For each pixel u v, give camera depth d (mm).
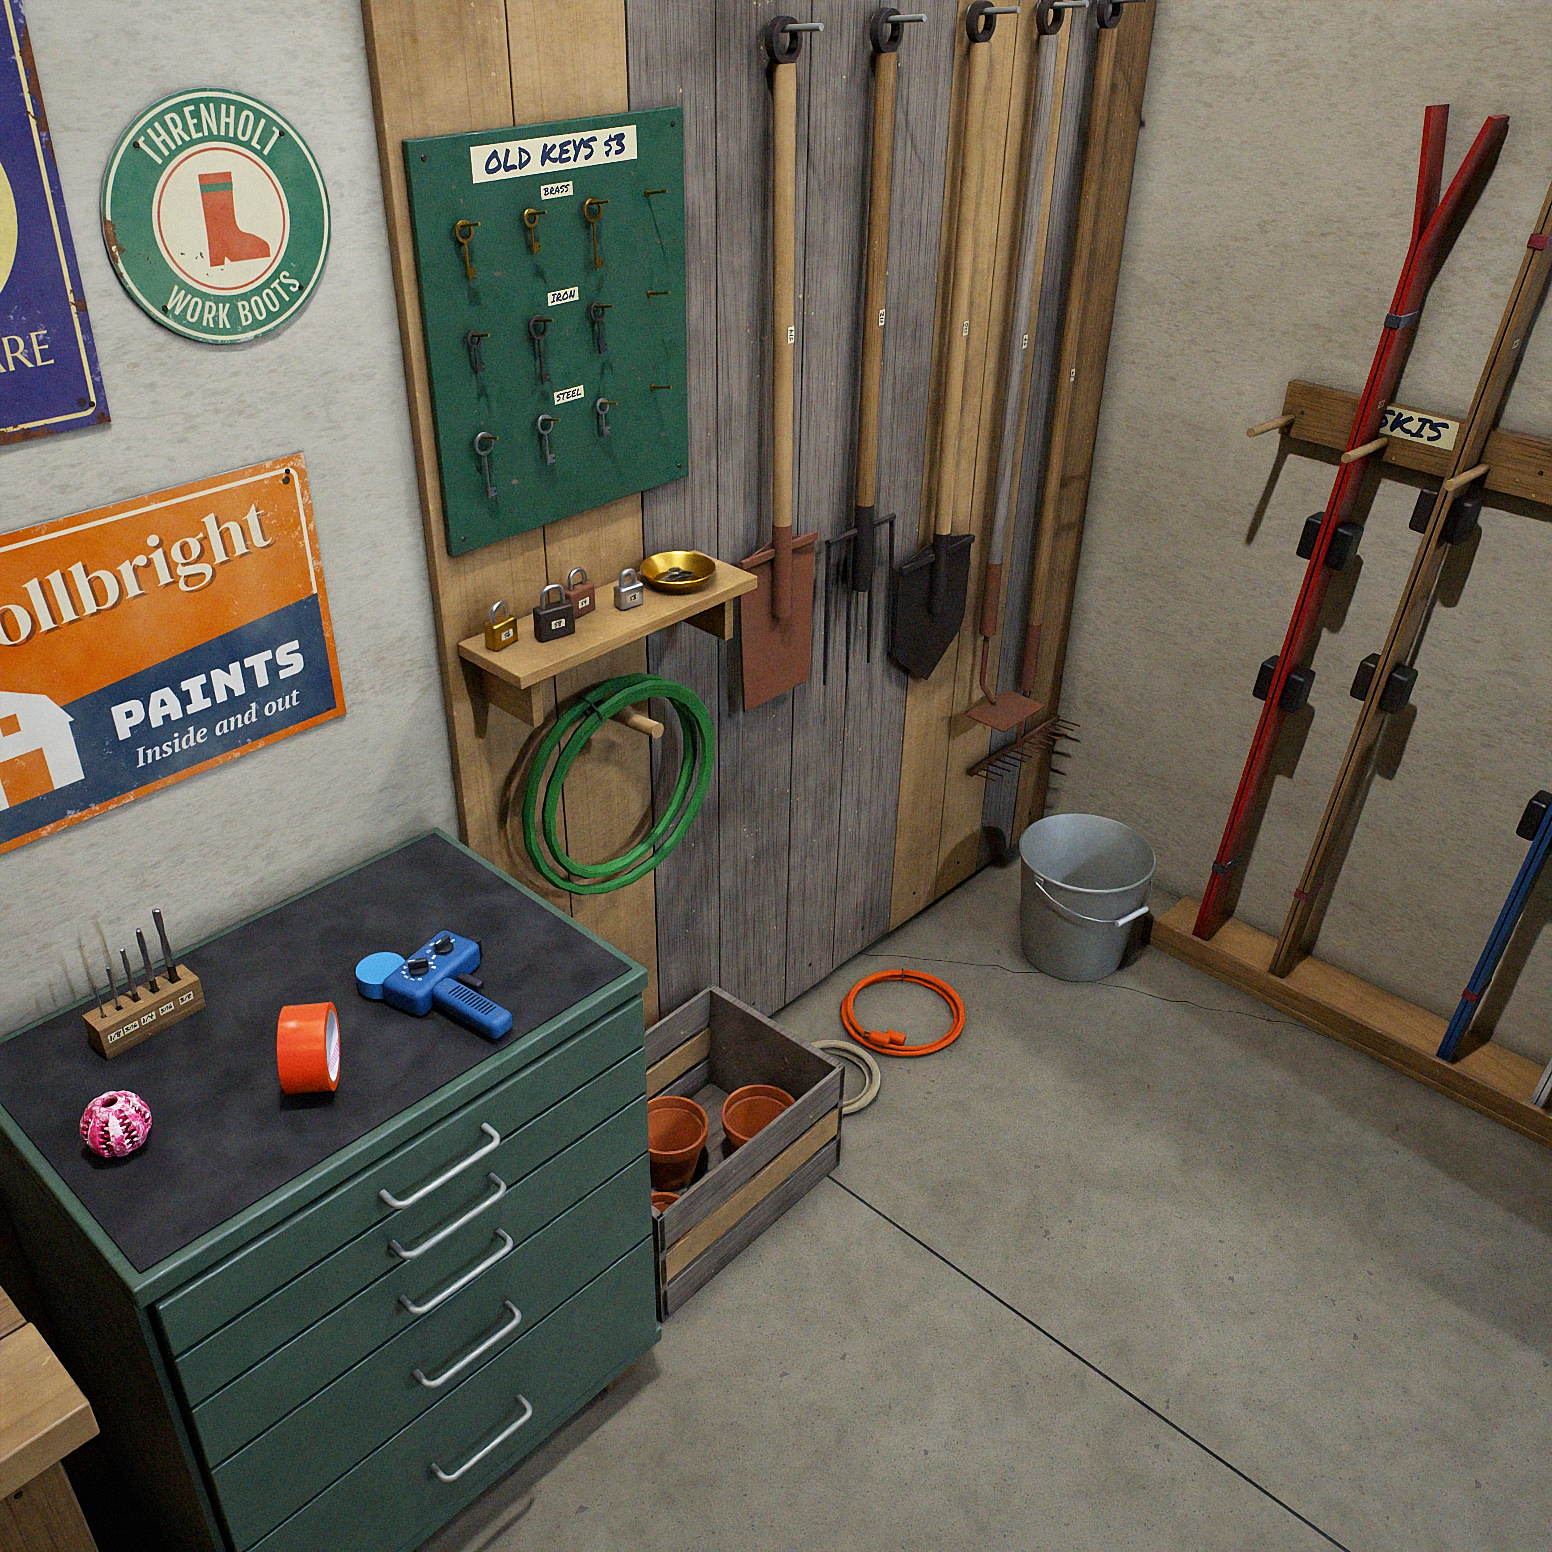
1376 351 2483
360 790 1979
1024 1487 2136
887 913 3163
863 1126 2740
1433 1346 2353
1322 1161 2686
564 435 1962
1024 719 2981
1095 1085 2843
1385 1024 2980
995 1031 2969
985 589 2904
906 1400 2254
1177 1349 2340
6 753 1589
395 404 1789
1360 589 2774
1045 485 2928
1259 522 2867
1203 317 2786
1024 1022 2994
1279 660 2803
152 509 1606
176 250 1518
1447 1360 2332
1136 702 3240
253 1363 1566
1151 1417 2236
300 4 1521
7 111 1356
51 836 1670
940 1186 2619
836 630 2621
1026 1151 2694
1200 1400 2263
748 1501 2111
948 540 2694
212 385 1607
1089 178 2609
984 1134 2728
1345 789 2799
